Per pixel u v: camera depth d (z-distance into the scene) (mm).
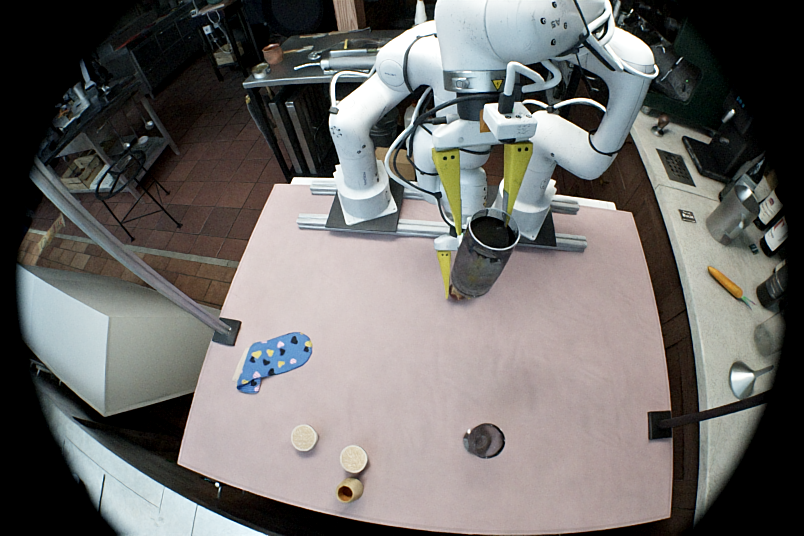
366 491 517
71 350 800
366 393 609
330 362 643
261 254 787
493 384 603
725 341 557
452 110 411
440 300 699
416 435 565
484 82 260
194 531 476
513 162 337
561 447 531
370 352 650
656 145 898
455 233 595
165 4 3234
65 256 2034
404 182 552
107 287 1253
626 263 717
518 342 642
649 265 874
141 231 2064
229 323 684
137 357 905
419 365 632
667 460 483
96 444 554
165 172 2392
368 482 525
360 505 504
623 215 791
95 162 2143
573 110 1646
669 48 898
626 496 464
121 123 3105
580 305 672
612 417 547
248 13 2632
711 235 704
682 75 853
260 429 578
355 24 2349
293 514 669
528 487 501
